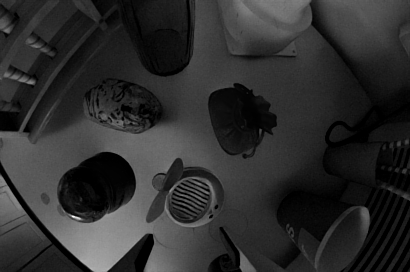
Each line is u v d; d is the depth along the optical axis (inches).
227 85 9.35
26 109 7.33
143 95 6.90
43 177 8.66
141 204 8.84
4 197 30.06
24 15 4.06
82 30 7.68
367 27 6.73
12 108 6.69
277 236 8.95
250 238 8.90
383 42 6.28
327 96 9.58
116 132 9.01
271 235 8.94
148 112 7.05
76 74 8.71
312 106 9.48
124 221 8.74
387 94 8.57
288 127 9.34
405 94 6.69
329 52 9.81
